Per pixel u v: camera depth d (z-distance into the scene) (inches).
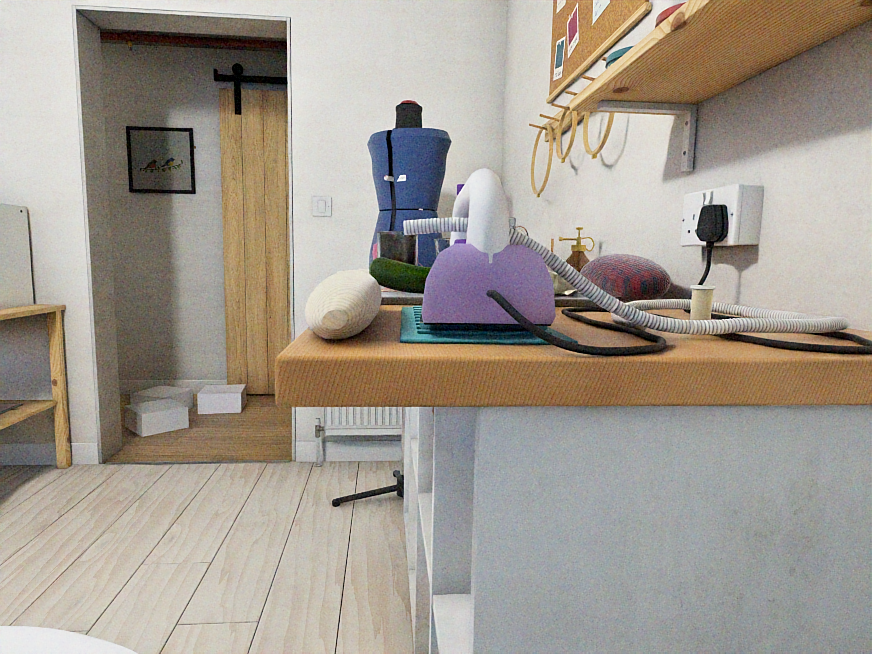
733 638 18.71
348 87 98.63
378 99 99.32
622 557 17.97
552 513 17.56
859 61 25.25
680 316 29.33
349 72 98.32
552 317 18.92
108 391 105.45
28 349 99.71
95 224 100.22
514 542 17.58
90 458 102.87
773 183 30.78
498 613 17.85
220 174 148.96
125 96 144.50
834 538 18.55
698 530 18.08
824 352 18.16
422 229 20.54
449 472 32.10
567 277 20.36
